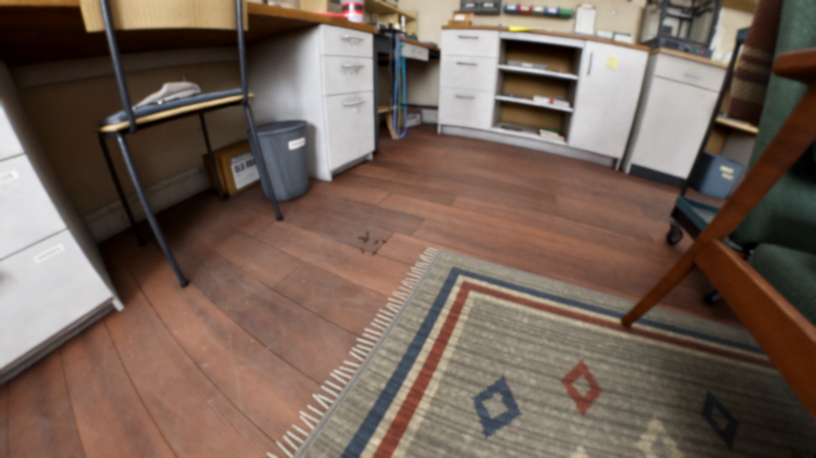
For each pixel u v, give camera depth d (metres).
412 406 0.373
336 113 1.101
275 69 1.050
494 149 1.782
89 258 0.406
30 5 0.190
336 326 0.522
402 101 2.687
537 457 0.283
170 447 0.261
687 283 0.573
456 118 2.000
